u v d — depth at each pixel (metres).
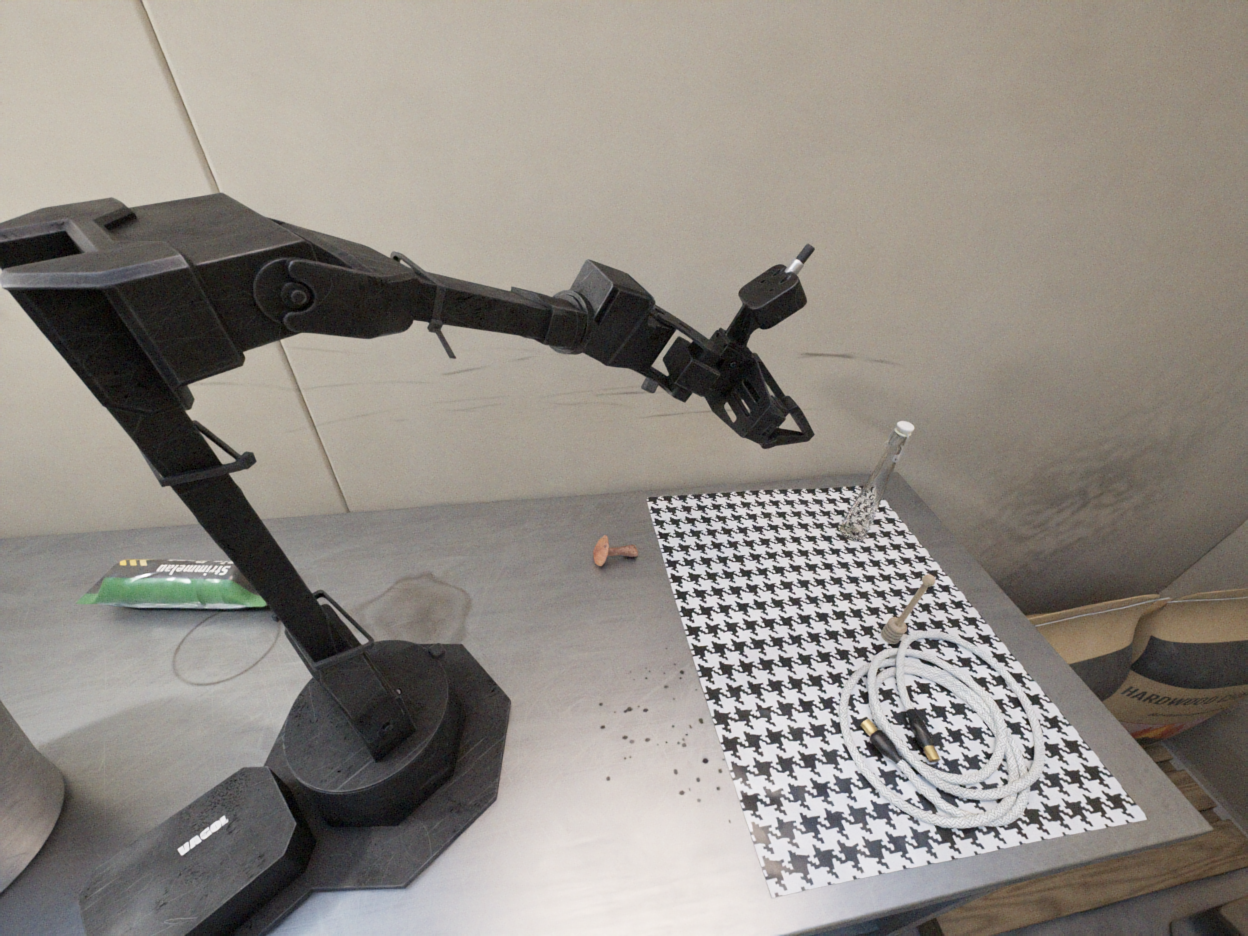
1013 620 0.627
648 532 0.700
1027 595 1.254
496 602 0.598
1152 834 0.457
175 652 0.526
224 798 0.385
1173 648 0.970
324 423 0.615
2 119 0.398
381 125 0.443
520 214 0.507
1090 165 0.581
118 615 0.553
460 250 0.519
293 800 0.417
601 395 0.660
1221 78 0.545
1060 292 0.687
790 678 0.548
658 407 0.689
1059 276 0.670
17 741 0.364
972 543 1.054
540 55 0.432
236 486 0.239
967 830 0.449
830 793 0.464
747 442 0.759
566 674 0.536
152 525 0.664
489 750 0.465
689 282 0.584
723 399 0.504
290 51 0.403
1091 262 0.665
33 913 0.370
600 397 0.662
